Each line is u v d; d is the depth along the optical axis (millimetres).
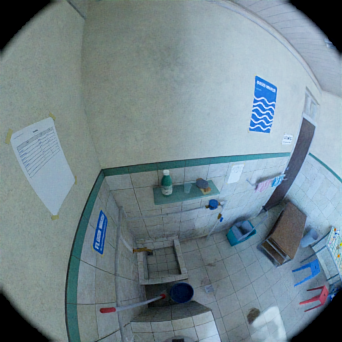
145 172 810
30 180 169
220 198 1161
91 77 404
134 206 990
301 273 562
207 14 229
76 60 282
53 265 156
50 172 263
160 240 1362
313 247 778
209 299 857
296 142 965
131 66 428
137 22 255
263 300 571
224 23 266
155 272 1188
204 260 1379
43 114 205
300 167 1391
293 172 1383
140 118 608
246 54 409
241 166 953
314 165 1088
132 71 446
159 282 901
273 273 878
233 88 567
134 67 435
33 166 184
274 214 1840
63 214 299
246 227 1422
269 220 1753
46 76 154
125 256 814
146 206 1015
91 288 257
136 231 1251
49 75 166
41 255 132
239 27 268
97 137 611
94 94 467
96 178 644
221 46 390
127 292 549
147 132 663
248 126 743
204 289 999
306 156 1240
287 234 1038
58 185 300
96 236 485
